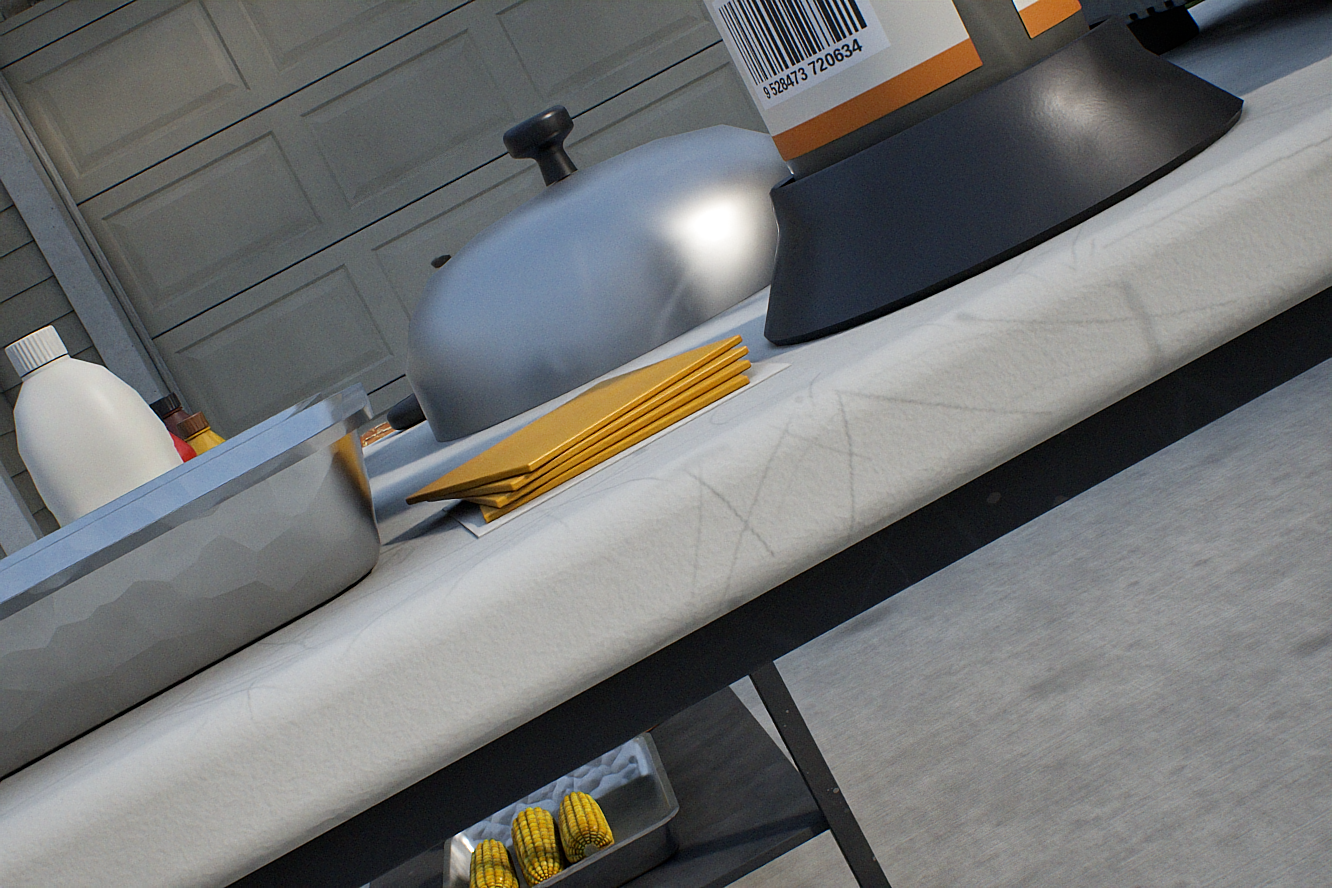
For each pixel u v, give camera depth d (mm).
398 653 475
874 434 483
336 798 477
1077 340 487
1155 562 2630
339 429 532
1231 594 2380
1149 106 540
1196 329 491
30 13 5751
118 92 5809
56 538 1005
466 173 5949
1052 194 524
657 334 776
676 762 2103
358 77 5884
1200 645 2275
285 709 473
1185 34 897
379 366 5971
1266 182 489
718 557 481
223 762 472
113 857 471
